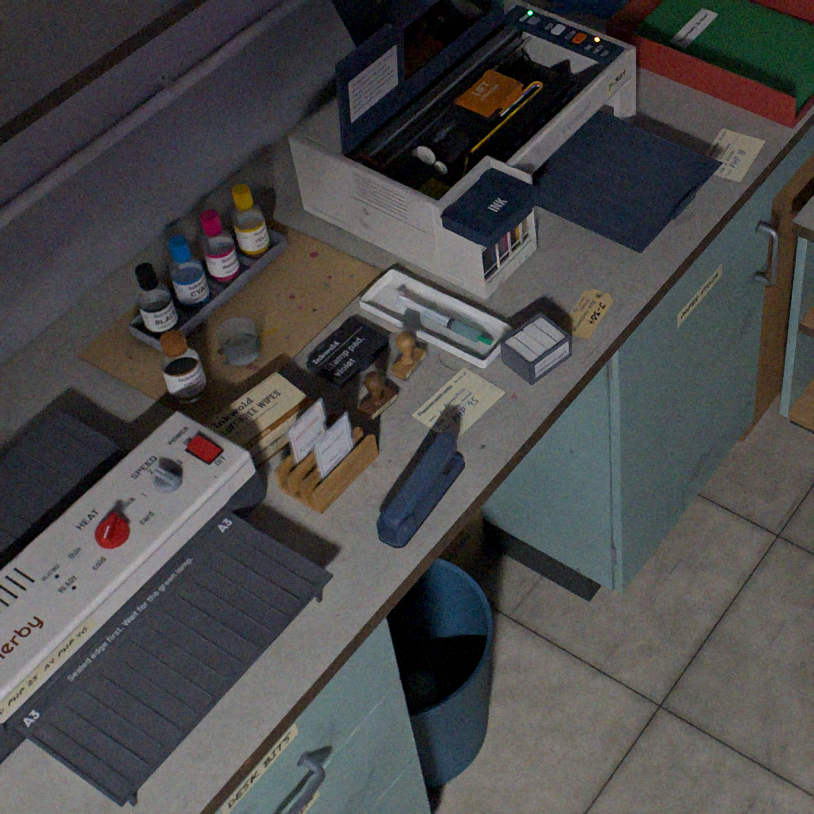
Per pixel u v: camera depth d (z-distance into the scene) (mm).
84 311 2119
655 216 2195
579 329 2099
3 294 2009
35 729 1634
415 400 2011
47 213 2018
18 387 2023
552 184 2241
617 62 2274
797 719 2531
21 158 1941
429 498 1892
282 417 1933
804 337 2752
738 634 2642
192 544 1799
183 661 1693
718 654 2614
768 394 2953
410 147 2251
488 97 2269
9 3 1725
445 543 1875
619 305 2132
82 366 2049
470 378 2036
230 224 2236
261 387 1967
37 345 2074
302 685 1722
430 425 1980
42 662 1642
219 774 1648
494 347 2072
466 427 1978
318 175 2171
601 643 2628
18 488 1855
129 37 1683
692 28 2562
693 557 2751
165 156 2171
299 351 2066
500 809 2420
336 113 2186
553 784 2450
